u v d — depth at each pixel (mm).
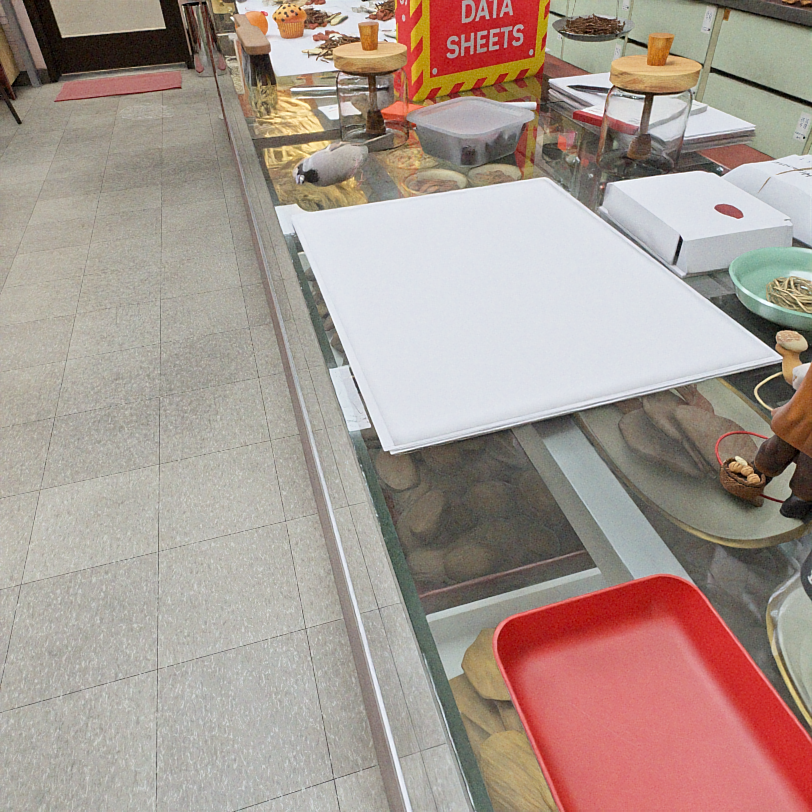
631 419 681
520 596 501
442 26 924
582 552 530
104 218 3001
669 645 288
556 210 639
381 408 415
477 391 425
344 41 1189
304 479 1675
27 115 4362
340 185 1092
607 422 694
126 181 3356
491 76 1015
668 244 548
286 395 1945
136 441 1809
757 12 1813
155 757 1159
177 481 1684
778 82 1811
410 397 422
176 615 1380
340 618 1361
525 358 451
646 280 528
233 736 1183
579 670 280
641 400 721
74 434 1840
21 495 1664
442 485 588
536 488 549
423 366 448
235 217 2961
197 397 1952
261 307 2342
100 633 1353
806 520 336
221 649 1316
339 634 1333
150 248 2743
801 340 314
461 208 651
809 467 319
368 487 593
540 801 382
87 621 1376
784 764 244
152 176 3400
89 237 2847
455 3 916
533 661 283
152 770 1142
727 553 711
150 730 1196
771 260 520
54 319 2325
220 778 1128
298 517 1577
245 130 2119
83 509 1620
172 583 1442
